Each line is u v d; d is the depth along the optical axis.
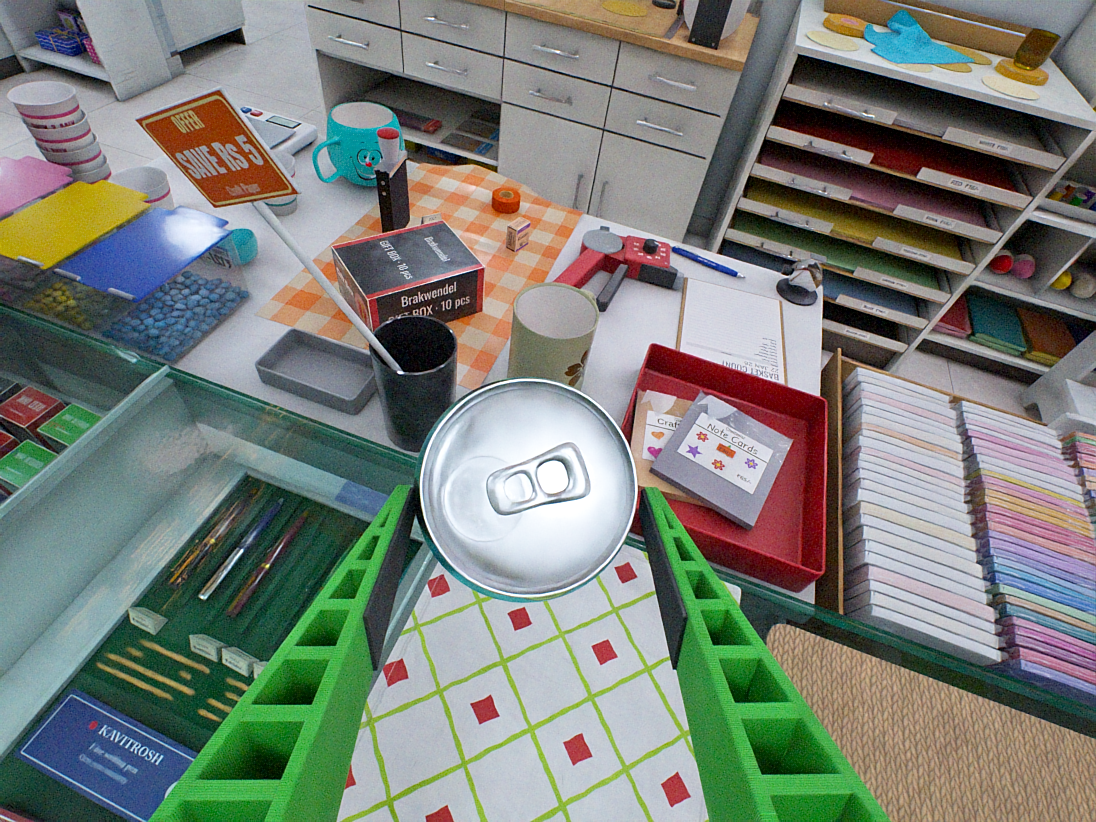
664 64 1.694
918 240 1.840
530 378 0.156
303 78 3.144
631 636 0.494
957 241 1.892
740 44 1.707
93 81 2.826
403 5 1.818
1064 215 1.789
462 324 0.766
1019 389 2.180
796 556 0.598
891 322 2.123
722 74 1.663
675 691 0.469
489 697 0.448
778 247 1.905
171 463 0.545
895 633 0.551
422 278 0.699
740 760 0.090
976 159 1.739
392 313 0.697
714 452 0.644
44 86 0.719
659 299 0.859
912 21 1.701
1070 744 0.479
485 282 0.829
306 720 0.094
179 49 2.960
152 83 2.847
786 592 0.573
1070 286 1.970
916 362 2.205
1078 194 1.781
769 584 0.576
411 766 0.412
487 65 1.866
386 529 0.144
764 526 0.617
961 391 2.128
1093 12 1.655
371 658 0.124
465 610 0.490
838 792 0.086
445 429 0.154
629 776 0.425
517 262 0.870
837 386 0.775
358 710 0.115
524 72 1.843
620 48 1.703
